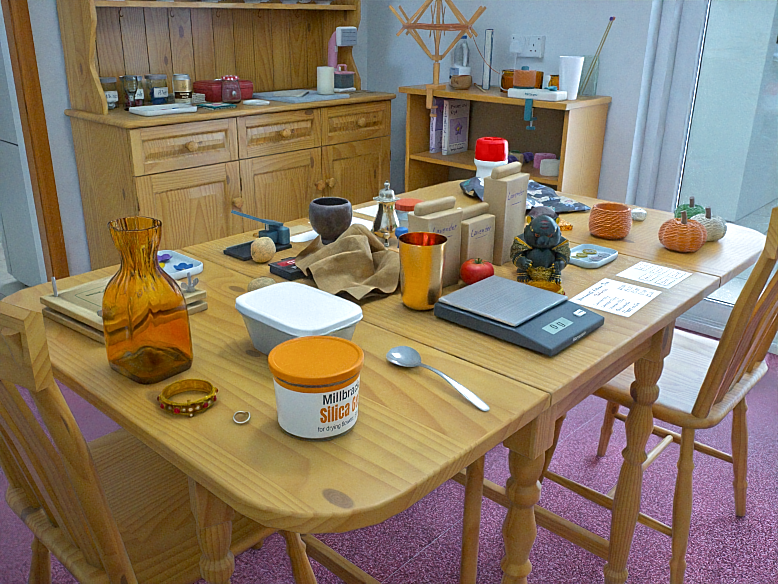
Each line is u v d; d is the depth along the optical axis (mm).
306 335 927
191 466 776
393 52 3515
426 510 1867
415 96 3124
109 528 931
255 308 991
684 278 1324
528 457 1052
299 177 2929
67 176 2676
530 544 1124
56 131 2606
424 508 1874
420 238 1183
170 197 2521
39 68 2509
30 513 1150
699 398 1435
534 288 1173
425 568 1673
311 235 1547
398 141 3641
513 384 941
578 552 1728
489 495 1750
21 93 2499
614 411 1998
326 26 3321
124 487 1225
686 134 2842
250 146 2713
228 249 1424
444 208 1230
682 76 2783
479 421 856
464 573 1166
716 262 1414
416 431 834
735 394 1538
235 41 3016
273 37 3151
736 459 1791
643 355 1327
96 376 950
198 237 2644
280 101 2865
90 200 2662
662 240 1490
